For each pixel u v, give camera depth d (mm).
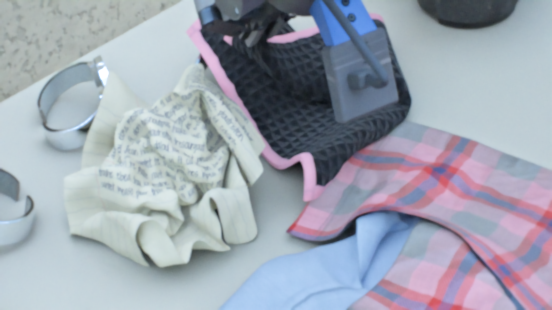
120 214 939
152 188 963
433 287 888
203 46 1078
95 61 1055
